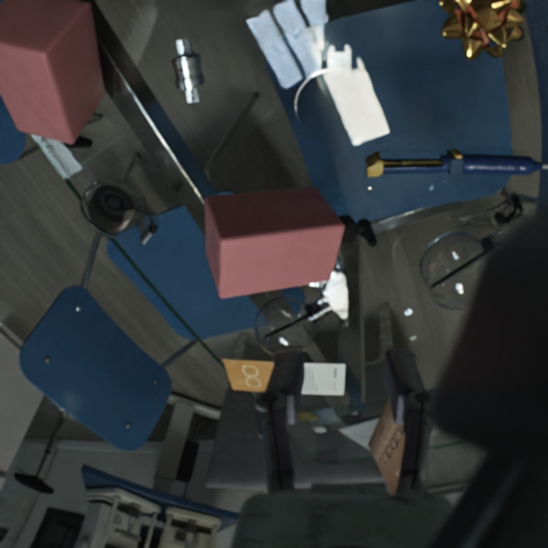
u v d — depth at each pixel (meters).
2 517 2.799
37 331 0.733
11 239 1.611
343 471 1.109
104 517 1.495
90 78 0.343
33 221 1.521
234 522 1.654
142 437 0.923
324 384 0.699
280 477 0.110
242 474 1.240
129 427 0.901
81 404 0.816
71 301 0.820
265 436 0.129
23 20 0.260
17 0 0.266
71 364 0.807
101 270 1.659
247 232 0.368
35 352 0.727
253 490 2.220
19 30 0.255
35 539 2.519
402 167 0.394
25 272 1.748
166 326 1.851
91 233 1.525
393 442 0.713
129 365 0.947
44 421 3.112
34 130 0.351
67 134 0.349
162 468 1.883
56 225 1.520
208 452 2.592
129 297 1.750
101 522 1.467
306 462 1.181
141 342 1.970
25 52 0.252
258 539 0.076
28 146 1.279
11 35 0.252
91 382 0.847
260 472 1.220
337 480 1.101
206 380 2.122
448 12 0.293
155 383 0.996
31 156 1.307
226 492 2.283
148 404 0.961
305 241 0.391
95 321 0.881
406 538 0.072
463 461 2.573
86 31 0.296
